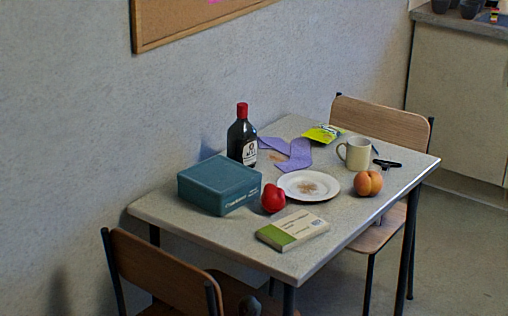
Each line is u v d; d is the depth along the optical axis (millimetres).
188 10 2424
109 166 2355
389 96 3870
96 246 2410
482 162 3866
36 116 2069
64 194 2235
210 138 2737
